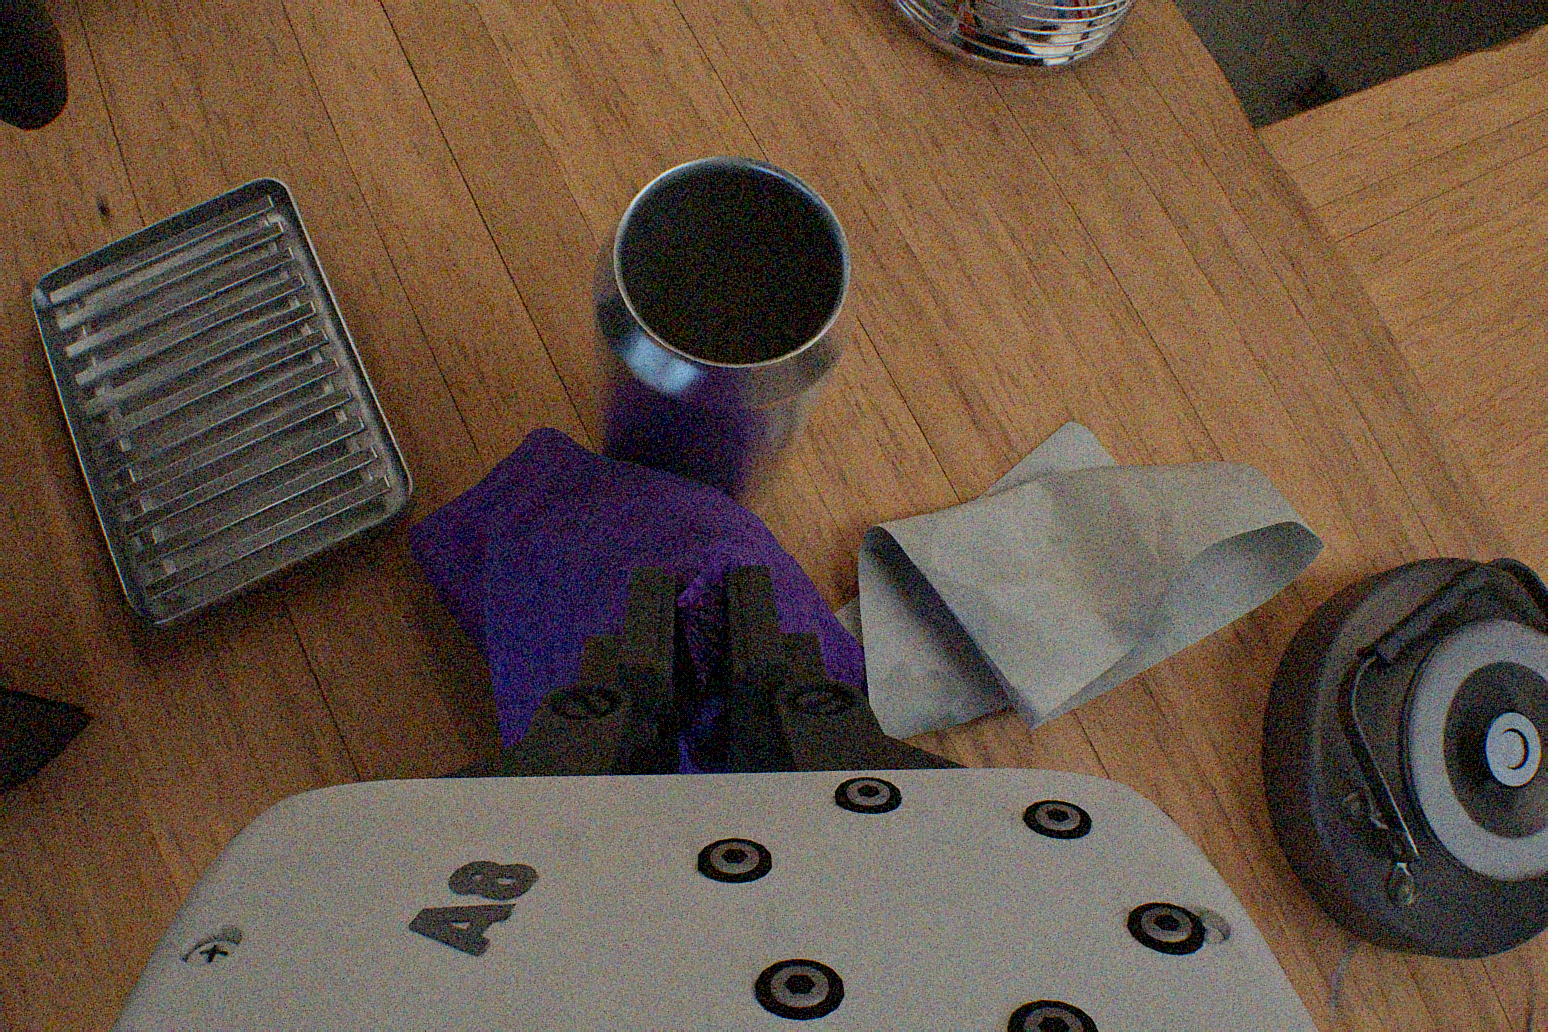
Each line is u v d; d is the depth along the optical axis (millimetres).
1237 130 502
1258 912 412
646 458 323
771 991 79
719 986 80
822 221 276
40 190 421
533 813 107
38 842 361
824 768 131
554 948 85
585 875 95
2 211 416
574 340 433
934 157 475
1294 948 410
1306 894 416
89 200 422
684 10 478
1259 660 437
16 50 200
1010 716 419
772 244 318
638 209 268
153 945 359
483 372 426
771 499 428
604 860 98
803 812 107
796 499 429
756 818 106
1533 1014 415
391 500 408
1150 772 420
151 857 366
